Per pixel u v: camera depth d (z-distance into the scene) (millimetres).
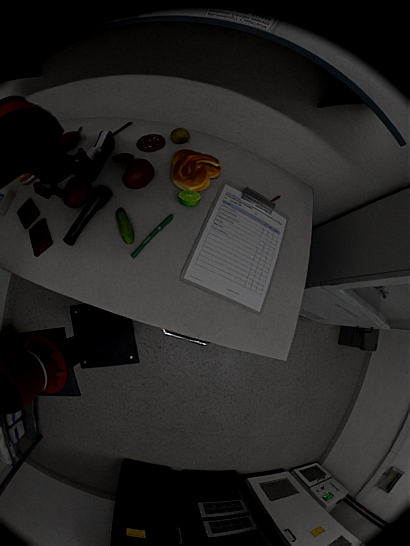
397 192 254
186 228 430
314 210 635
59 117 319
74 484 1008
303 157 405
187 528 654
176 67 186
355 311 722
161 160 418
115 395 1207
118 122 389
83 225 364
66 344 493
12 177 81
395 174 218
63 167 226
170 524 584
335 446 1539
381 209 340
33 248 345
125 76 204
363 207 424
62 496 748
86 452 1125
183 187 419
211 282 436
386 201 311
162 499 823
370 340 1303
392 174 229
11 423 712
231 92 258
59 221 368
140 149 402
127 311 403
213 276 437
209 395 1340
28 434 887
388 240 323
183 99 310
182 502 953
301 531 439
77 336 802
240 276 450
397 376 1136
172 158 403
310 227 506
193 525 634
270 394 1442
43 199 353
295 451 1533
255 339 460
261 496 1018
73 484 1000
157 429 1259
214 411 1346
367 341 1288
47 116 65
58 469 1029
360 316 759
